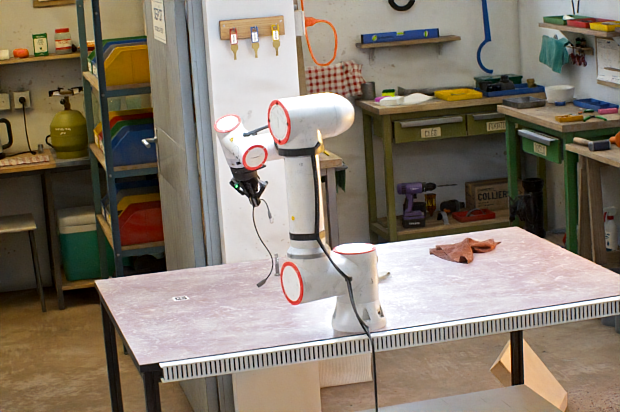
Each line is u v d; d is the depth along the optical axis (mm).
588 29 6829
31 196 7727
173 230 5606
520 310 3923
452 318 3891
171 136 5366
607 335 6246
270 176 4964
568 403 5431
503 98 7744
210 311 4135
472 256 4524
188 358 3701
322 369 5844
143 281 4539
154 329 3986
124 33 7696
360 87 7946
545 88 7369
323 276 3755
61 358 6480
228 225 4958
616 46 6961
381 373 5969
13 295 7688
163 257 7956
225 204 4943
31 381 6166
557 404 5238
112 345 4598
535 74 8054
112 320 4291
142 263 7174
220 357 3698
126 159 6387
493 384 5723
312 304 4135
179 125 5129
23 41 7576
